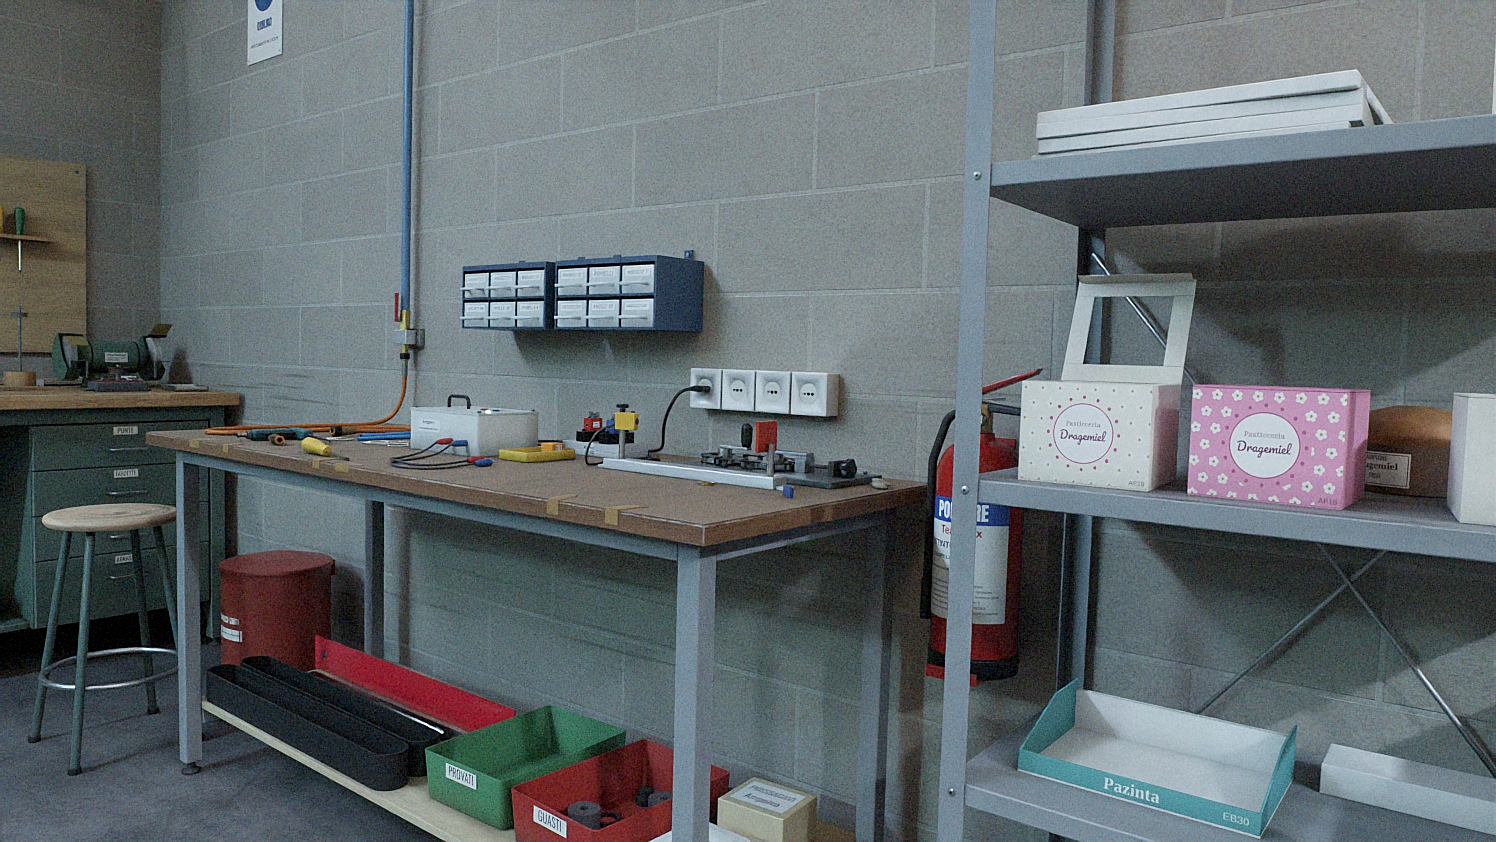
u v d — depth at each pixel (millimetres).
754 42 2049
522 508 1515
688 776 1386
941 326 1805
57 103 3574
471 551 2688
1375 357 1388
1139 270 1586
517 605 2573
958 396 1279
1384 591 1388
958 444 1281
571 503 1449
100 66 3677
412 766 2051
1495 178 1084
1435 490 1193
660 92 2214
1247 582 1499
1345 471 1074
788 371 2003
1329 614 1432
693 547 1368
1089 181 1189
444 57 2703
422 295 2795
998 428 1743
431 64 2741
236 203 3476
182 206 3750
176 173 3776
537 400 2501
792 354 2012
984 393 1646
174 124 3778
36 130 3528
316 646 2725
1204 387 1153
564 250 2424
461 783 1882
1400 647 1348
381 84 2895
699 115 2146
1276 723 1479
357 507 3037
